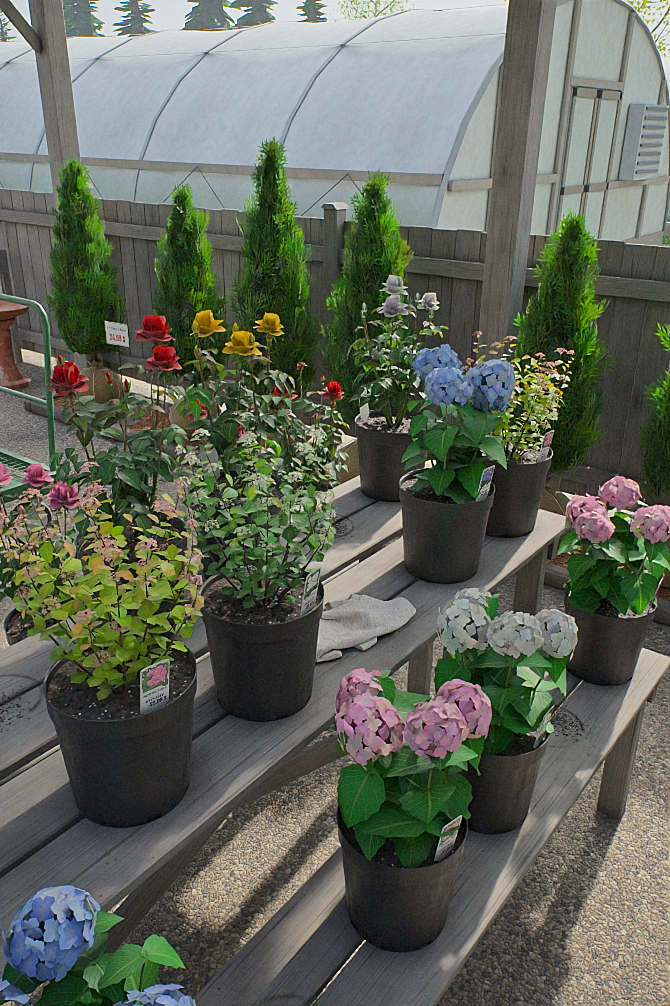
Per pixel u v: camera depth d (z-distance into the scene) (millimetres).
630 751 2105
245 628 1288
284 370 4091
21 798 1224
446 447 1640
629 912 1944
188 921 1903
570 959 1832
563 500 3522
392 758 1217
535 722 1458
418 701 1334
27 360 6503
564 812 1619
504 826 1554
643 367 3609
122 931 1557
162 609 1566
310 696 1448
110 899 1070
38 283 6152
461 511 1728
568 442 3288
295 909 1407
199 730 1368
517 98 3321
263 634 1291
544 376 1841
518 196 3441
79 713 1111
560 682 1489
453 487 1782
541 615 1462
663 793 2292
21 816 1193
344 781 1212
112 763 1112
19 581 1011
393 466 2172
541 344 3208
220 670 1366
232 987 1281
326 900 1423
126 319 5662
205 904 1944
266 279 3968
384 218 3561
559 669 1439
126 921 1559
